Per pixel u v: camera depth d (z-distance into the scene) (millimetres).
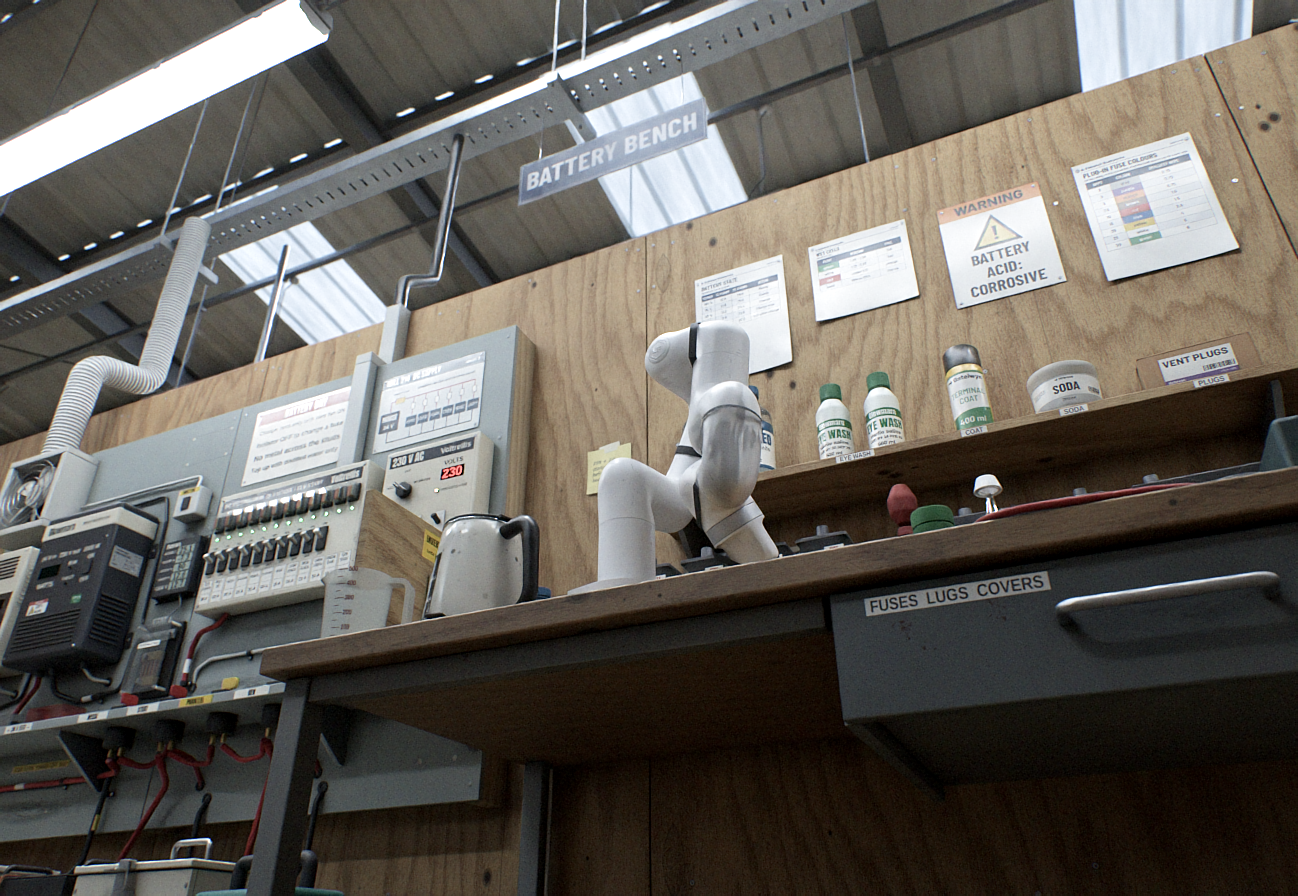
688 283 2146
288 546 2100
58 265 7868
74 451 2633
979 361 1628
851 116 6574
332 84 6240
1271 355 1518
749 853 1515
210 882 1507
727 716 1400
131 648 2265
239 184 7327
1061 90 6324
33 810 2154
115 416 2944
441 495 1968
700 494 1181
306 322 8602
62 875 1594
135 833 1943
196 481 2458
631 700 1317
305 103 6754
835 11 2682
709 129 6742
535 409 2173
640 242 2276
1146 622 801
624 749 1601
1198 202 1692
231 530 2209
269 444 2393
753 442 1177
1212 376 1375
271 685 1794
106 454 2702
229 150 7086
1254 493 792
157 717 1934
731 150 6820
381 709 1356
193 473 2480
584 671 1191
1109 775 1349
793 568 944
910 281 1881
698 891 1522
